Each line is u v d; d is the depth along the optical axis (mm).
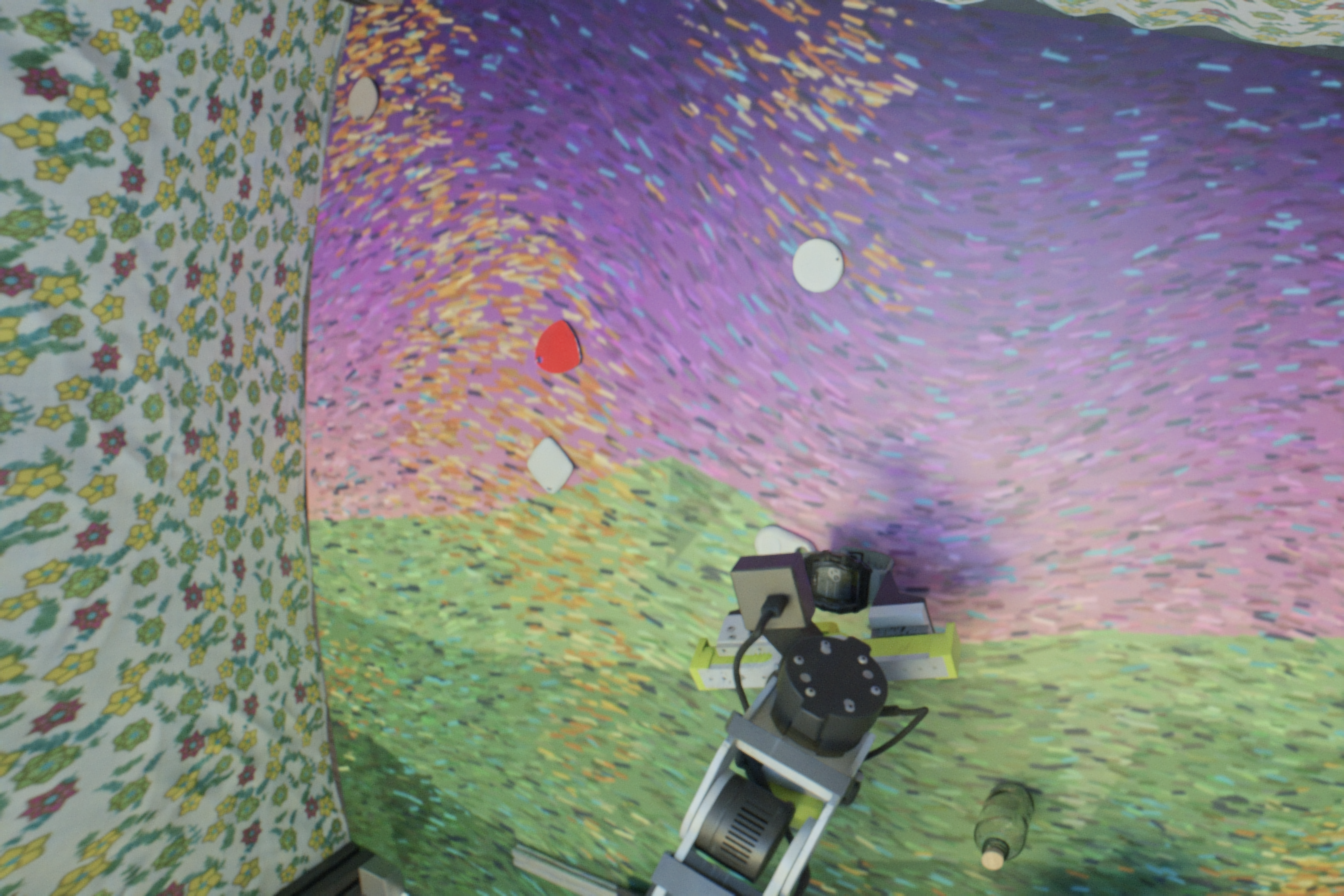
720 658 713
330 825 823
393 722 850
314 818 802
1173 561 850
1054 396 850
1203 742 850
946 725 850
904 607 739
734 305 850
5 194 503
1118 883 850
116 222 566
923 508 850
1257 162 850
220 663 691
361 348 850
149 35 573
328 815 824
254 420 757
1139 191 850
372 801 850
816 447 850
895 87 850
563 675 850
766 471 850
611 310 850
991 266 850
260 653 748
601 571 850
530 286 850
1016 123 850
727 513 850
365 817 850
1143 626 850
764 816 559
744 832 548
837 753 598
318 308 850
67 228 535
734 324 850
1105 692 850
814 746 595
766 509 850
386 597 850
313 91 821
